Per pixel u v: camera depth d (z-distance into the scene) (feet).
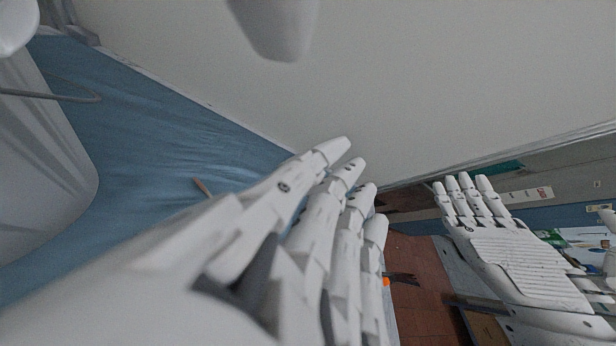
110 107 0.943
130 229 0.723
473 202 0.686
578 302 0.410
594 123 1.167
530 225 4.333
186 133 1.144
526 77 0.979
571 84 0.981
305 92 1.234
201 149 1.147
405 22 0.838
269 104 1.365
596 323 0.367
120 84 1.051
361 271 0.191
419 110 1.246
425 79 1.056
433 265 7.144
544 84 0.998
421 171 1.900
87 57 1.019
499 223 0.606
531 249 0.510
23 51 0.292
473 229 0.596
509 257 0.506
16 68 0.269
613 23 0.755
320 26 0.893
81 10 0.963
